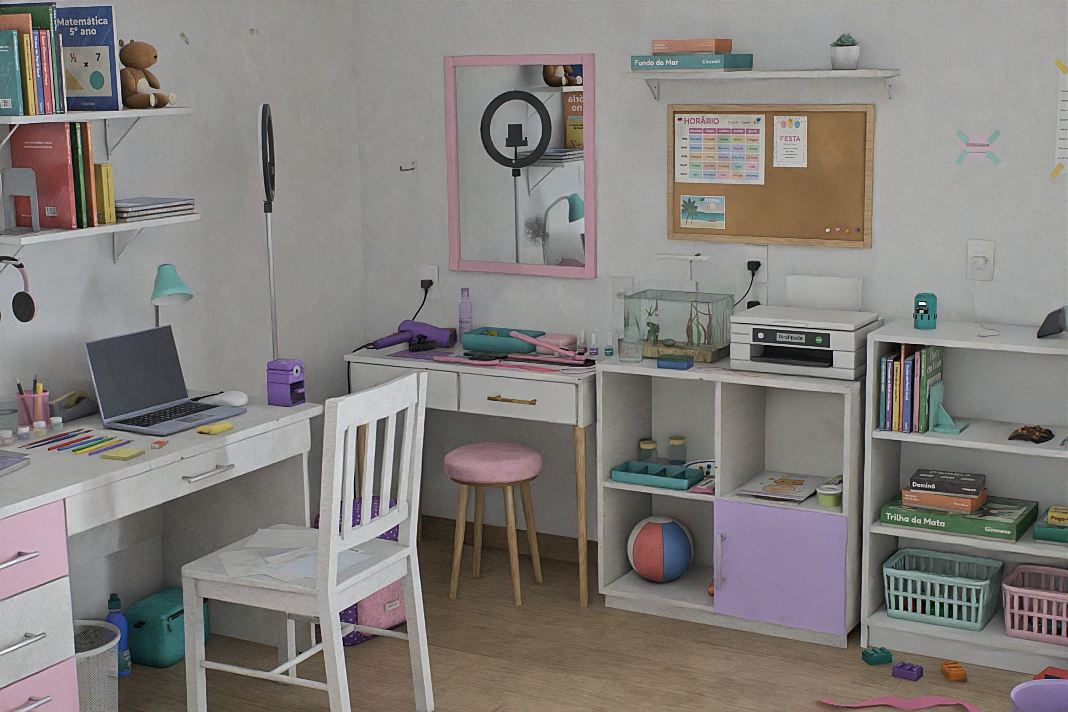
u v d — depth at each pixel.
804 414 4.841
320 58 5.306
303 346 5.351
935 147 4.527
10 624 3.535
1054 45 4.317
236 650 4.625
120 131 4.536
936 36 4.471
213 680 4.404
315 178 5.334
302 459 4.441
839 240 4.700
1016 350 4.194
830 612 4.515
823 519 4.476
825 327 4.445
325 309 5.440
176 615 4.506
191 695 4.002
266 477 4.519
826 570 4.499
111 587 4.651
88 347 4.198
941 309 4.601
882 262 4.664
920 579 4.468
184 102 4.755
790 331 4.503
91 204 4.170
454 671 4.438
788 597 4.573
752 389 4.797
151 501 3.897
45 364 4.361
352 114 5.485
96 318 4.513
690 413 5.036
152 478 3.893
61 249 4.378
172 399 4.415
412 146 5.420
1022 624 4.466
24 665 3.581
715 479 4.642
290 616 4.314
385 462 3.894
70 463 3.845
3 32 3.901
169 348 4.435
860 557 4.582
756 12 4.723
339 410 3.657
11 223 4.115
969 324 4.513
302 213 5.289
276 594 3.839
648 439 5.098
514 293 5.318
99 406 4.201
